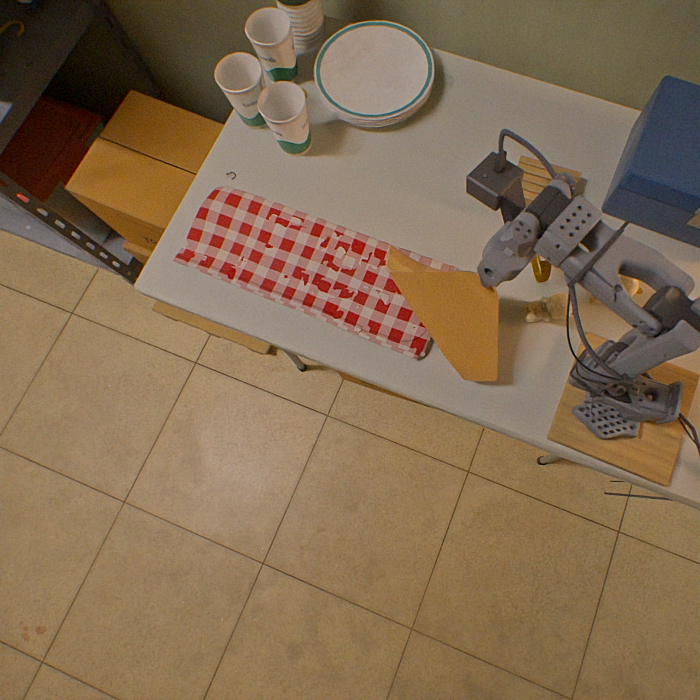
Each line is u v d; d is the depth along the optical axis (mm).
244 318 628
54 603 1218
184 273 645
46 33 898
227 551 1242
